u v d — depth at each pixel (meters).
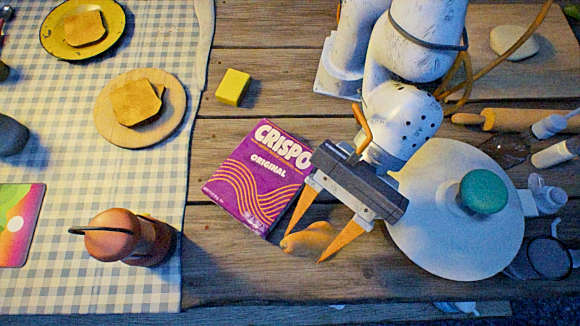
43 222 0.641
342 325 0.888
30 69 0.782
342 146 0.436
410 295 0.608
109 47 0.787
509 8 0.871
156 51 0.811
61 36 0.815
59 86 0.765
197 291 0.600
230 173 0.621
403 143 0.380
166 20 0.851
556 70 0.793
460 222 0.507
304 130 0.736
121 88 0.715
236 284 0.607
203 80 0.773
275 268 0.620
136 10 0.863
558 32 0.842
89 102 0.750
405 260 0.631
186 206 0.662
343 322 0.863
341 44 0.642
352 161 0.354
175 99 0.737
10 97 0.751
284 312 0.866
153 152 0.705
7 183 0.667
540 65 0.798
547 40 0.830
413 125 0.370
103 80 0.774
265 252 0.631
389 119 0.379
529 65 0.797
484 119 0.716
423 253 0.503
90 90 0.763
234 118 0.757
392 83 0.424
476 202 0.441
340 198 0.442
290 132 0.733
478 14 0.859
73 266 0.611
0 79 0.759
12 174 0.679
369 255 0.633
